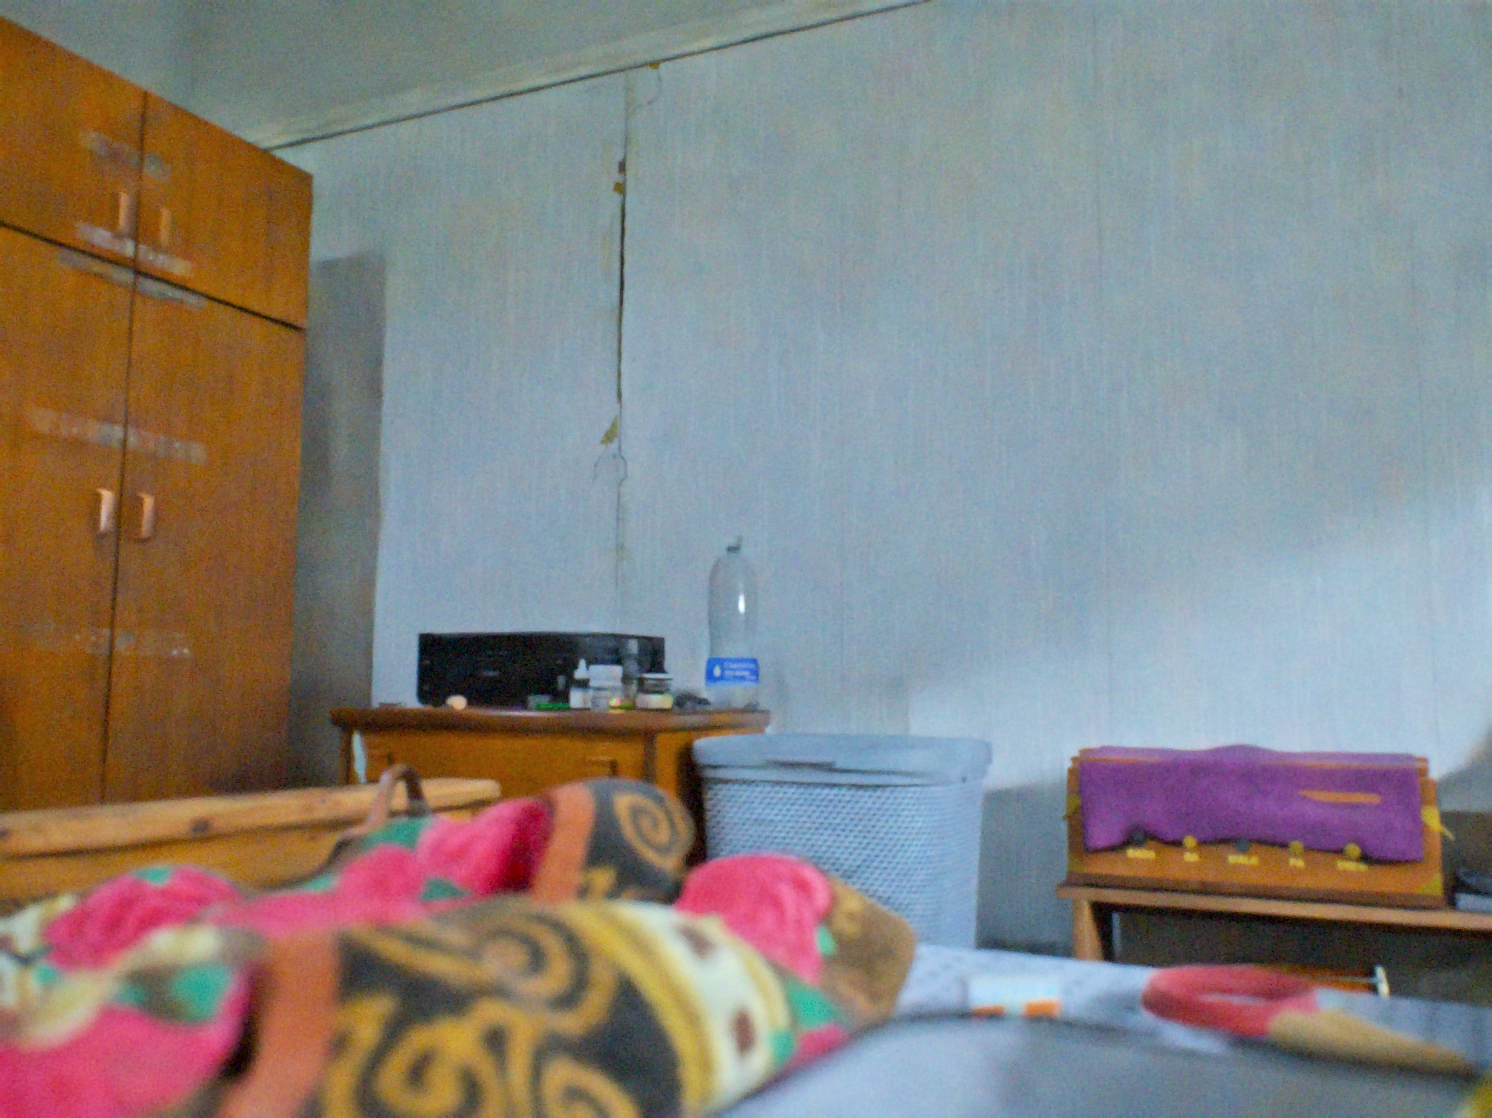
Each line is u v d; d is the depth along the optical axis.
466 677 2.230
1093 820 2.007
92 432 2.388
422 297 3.122
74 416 2.355
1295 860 1.897
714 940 0.748
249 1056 0.646
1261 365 2.291
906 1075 0.526
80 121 2.390
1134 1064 0.511
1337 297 2.249
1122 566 2.357
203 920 0.765
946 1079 0.533
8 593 2.223
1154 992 0.979
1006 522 2.457
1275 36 2.338
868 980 0.902
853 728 2.545
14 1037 0.479
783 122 2.750
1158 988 0.960
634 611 2.783
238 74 3.473
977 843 1.987
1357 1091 0.471
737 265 2.762
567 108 2.996
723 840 1.934
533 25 3.063
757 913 0.868
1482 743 2.088
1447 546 2.138
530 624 2.893
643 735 1.961
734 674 2.265
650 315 2.842
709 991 0.713
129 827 1.199
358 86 3.282
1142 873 1.986
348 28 3.318
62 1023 0.491
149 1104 0.495
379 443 3.133
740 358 2.736
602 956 0.712
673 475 2.776
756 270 2.741
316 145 3.324
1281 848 1.907
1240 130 2.348
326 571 3.163
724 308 2.765
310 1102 0.541
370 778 2.144
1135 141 2.427
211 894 0.966
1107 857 2.011
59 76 2.354
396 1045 0.578
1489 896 1.854
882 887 1.817
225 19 3.516
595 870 0.918
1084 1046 0.521
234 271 2.718
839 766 1.841
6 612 2.218
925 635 2.502
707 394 2.761
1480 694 2.096
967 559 2.482
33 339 2.285
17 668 2.233
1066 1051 0.525
